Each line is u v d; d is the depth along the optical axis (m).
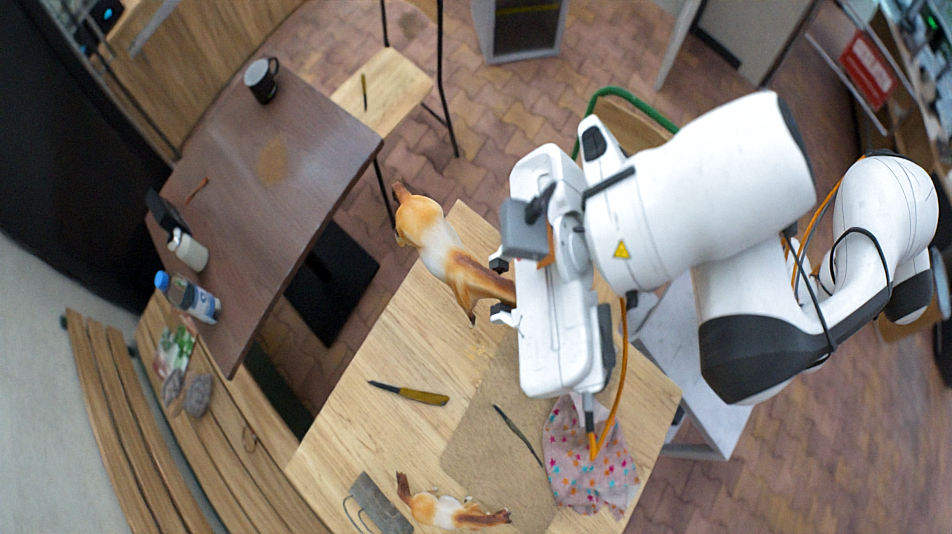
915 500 0.905
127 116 0.839
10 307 0.351
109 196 0.846
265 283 0.776
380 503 0.629
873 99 1.274
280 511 0.850
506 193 1.698
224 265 0.790
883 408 1.233
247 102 0.969
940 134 0.887
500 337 0.744
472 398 0.704
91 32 0.918
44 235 0.576
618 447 0.655
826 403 1.310
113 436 0.593
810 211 1.707
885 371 1.315
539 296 0.311
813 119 1.996
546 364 0.289
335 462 0.655
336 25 2.129
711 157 0.189
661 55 2.059
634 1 2.249
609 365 0.258
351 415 0.688
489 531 0.618
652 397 0.698
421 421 0.688
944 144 0.778
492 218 1.656
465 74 1.946
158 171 1.053
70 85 0.535
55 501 0.276
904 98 1.224
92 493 0.414
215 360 0.711
